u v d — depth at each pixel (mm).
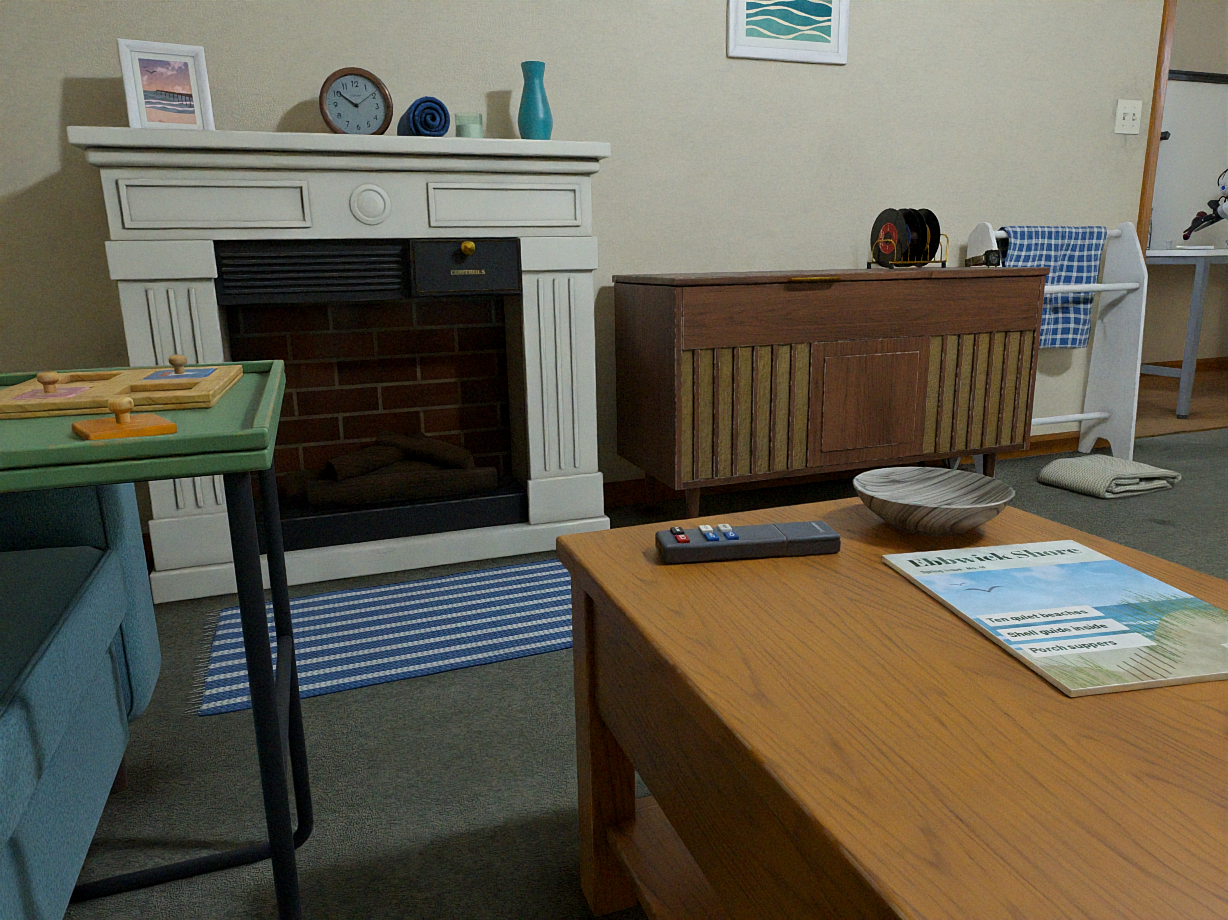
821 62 2534
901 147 2703
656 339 2164
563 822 1152
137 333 1818
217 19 2000
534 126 2139
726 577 804
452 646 1675
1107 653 627
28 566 922
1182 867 417
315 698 1491
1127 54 2929
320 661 1622
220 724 1412
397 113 2177
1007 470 2953
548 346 2135
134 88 1844
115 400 655
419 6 2141
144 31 1956
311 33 2073
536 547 2207
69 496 1040
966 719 553
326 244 1929
